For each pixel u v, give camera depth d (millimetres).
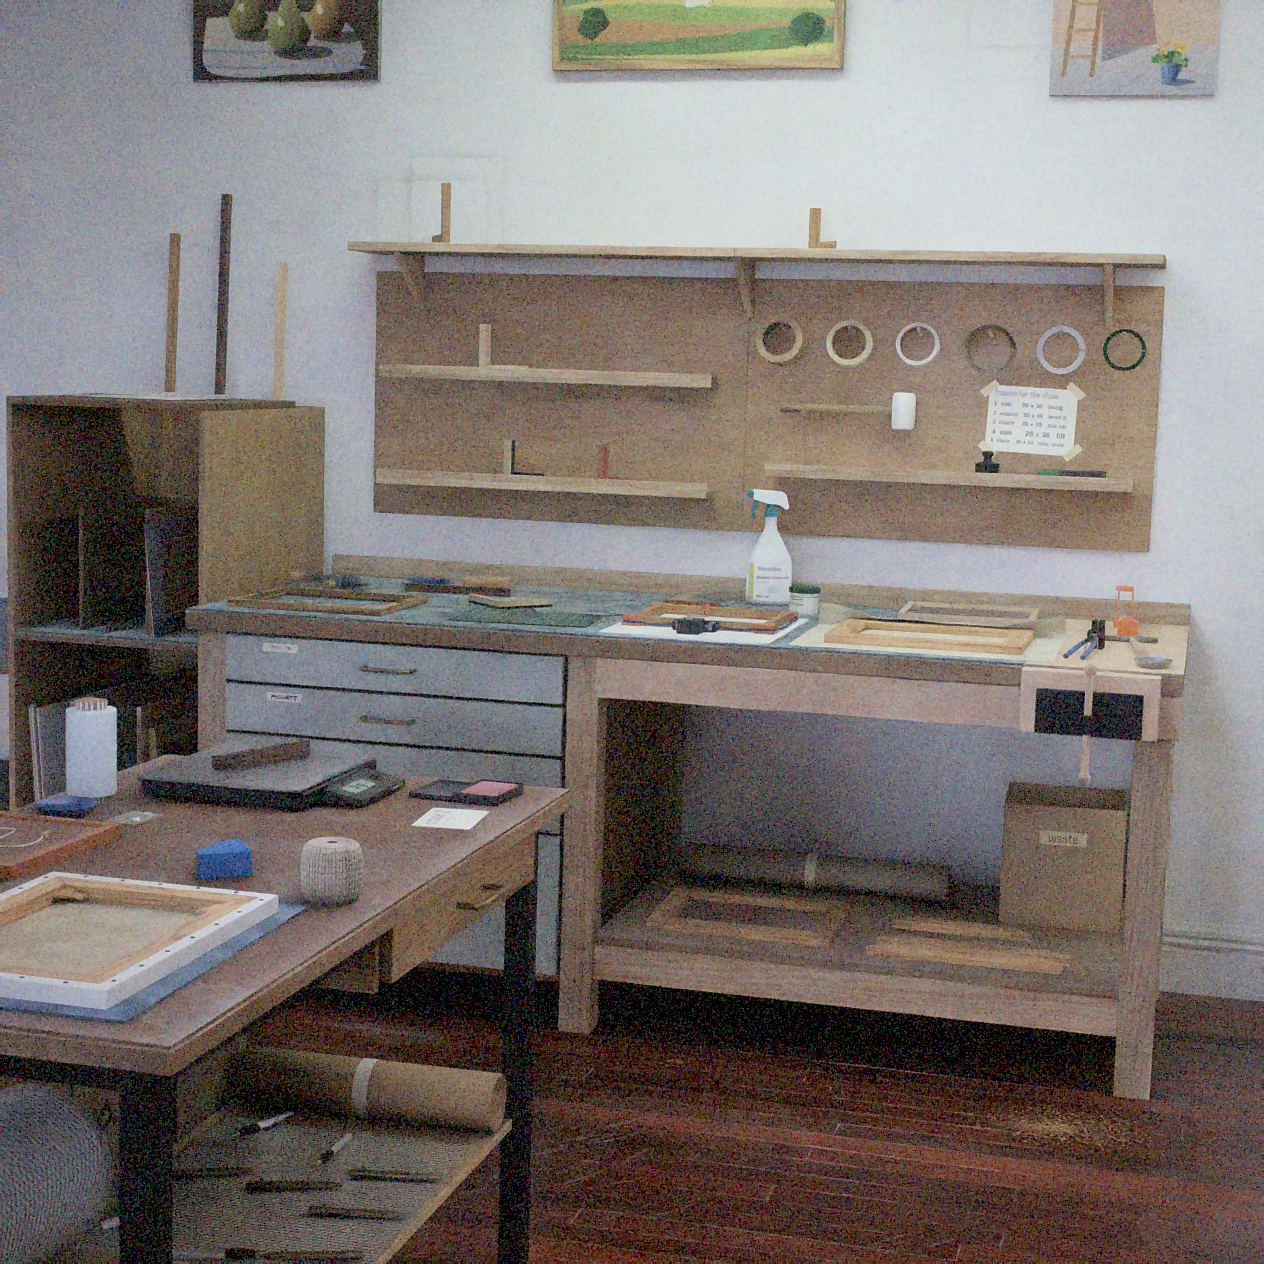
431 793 3171
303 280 5252
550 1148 3791
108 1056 2025
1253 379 4674
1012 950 4313
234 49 5206
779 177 4903
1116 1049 4132
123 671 5323
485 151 5086
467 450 5169
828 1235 3449
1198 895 4838
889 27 4796
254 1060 3257
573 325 5060
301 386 5286
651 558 5094
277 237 5257
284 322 5244
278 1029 4406
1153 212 4689
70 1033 2037
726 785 5110
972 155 4780
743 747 5088
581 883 4391
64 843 2718
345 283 5223
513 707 4367
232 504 4784
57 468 4958
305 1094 3226
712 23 4871
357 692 4461
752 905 4676
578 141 5022
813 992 4294
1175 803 4828
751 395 4963
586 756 4355
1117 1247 3436
